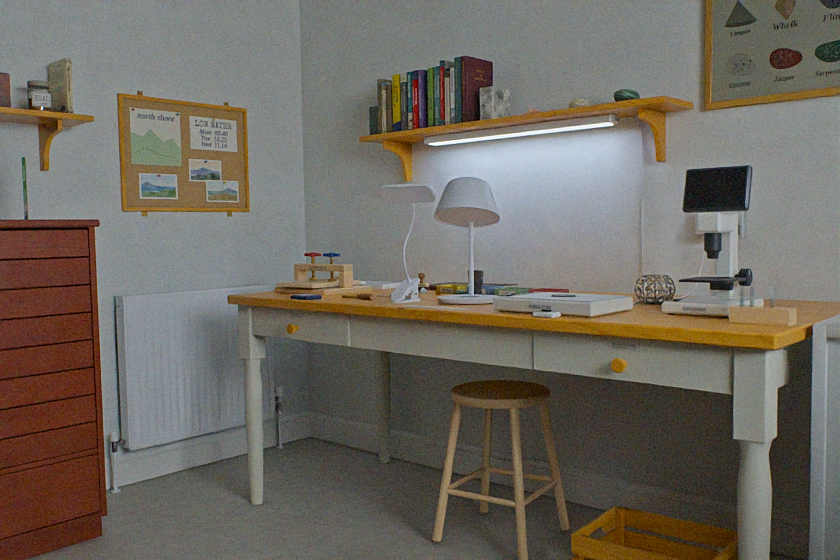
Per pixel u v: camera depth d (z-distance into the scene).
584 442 2.794
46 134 2.792
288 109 3.663
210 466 3.343
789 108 2.272
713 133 2.423
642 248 2.595
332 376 3.685
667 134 2.522
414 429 3.350
